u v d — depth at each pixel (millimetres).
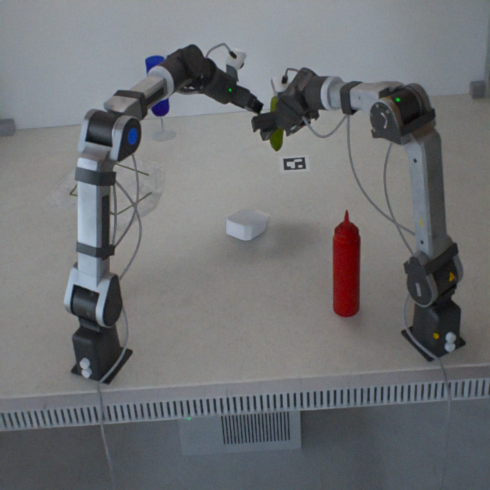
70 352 1499
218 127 2223
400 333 1469
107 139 1333
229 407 1397
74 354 1493
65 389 1419
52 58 2207
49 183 2038
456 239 1697
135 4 2133
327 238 1738
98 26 2163
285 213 1834
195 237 1782
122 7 2137
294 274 1642
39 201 1968
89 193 1328
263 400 1386
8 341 1539
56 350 1507
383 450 2060
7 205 1964
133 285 1655
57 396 1410
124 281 1669
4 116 2294
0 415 1397
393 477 1988
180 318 1555
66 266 1730
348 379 1387
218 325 1529
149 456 2105
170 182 1993
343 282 1474
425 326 1407
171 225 1831
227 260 1701
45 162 2134
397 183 1903
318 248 1710
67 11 2141
